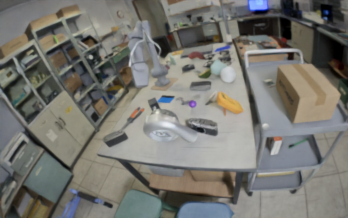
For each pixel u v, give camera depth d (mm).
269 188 802
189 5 3375
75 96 1984
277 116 507
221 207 611
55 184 1357
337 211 464
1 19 888
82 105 2239
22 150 1110
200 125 601
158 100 965
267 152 716
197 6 3222
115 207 1208
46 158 1317
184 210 660
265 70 776
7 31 1047
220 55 1241
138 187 1331
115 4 3205
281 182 790
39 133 1384
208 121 589
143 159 631
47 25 1382
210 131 593
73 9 1794
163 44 2422
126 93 3109
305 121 425
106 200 1293
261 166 672
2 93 951
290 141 695
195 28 3813
